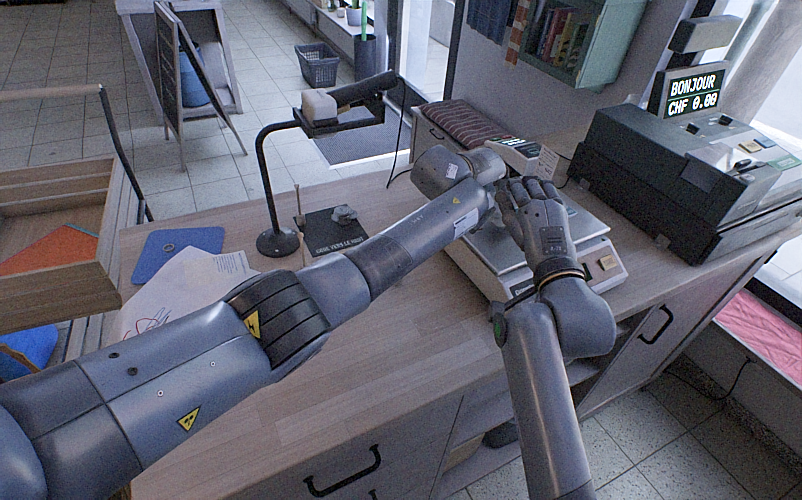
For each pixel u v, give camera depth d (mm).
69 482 211
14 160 2698
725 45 1045
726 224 878
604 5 1429
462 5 2484
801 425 1463
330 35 4517
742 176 808
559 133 1371
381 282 476
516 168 1110
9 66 3765
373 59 3517
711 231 872
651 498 1432
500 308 533
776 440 1543
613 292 864
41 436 207
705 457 1544
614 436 1583
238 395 319
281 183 2668
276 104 3489
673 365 1827
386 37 3397
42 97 1295
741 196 815
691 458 1538
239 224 958
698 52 1026
